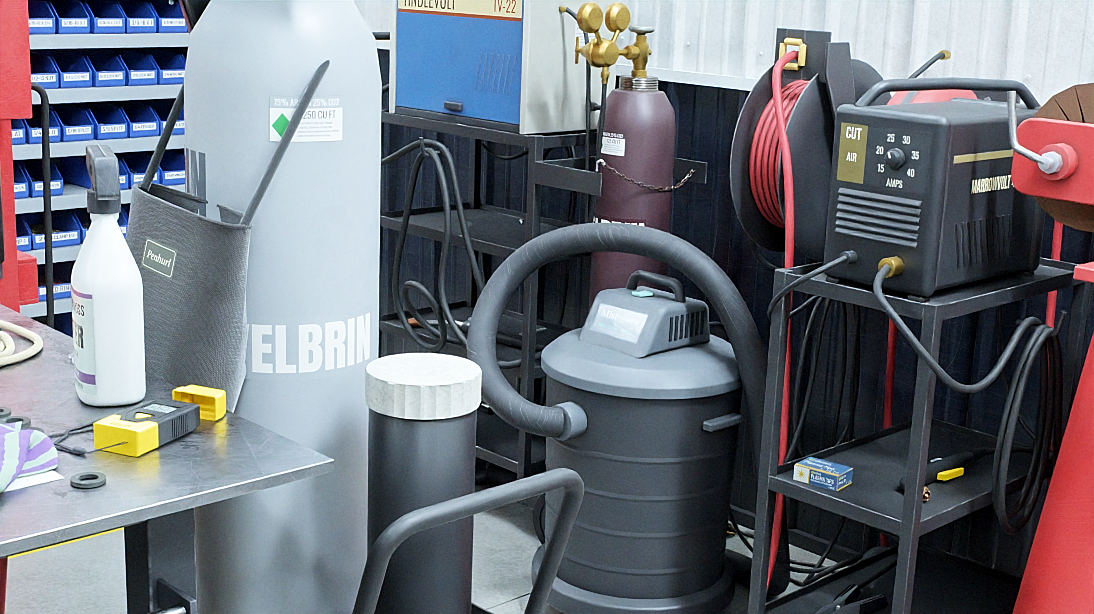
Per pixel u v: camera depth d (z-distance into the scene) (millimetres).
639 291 2967
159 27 4731
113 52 4943
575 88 3396
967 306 2381
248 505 1685
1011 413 2434
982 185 2453
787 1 3282
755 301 3466
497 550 3363
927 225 2369
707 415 2815
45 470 1247
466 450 1614
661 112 3183
